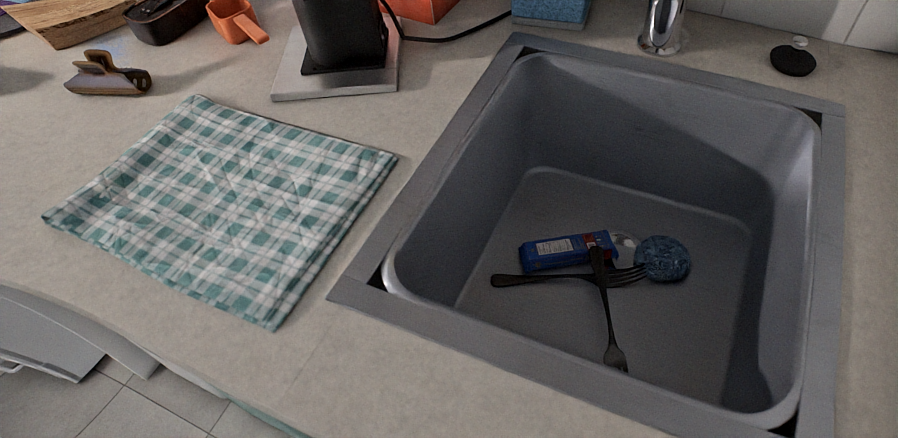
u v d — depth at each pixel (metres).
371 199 0.491
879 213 0.454
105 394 1.317
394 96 0.583
